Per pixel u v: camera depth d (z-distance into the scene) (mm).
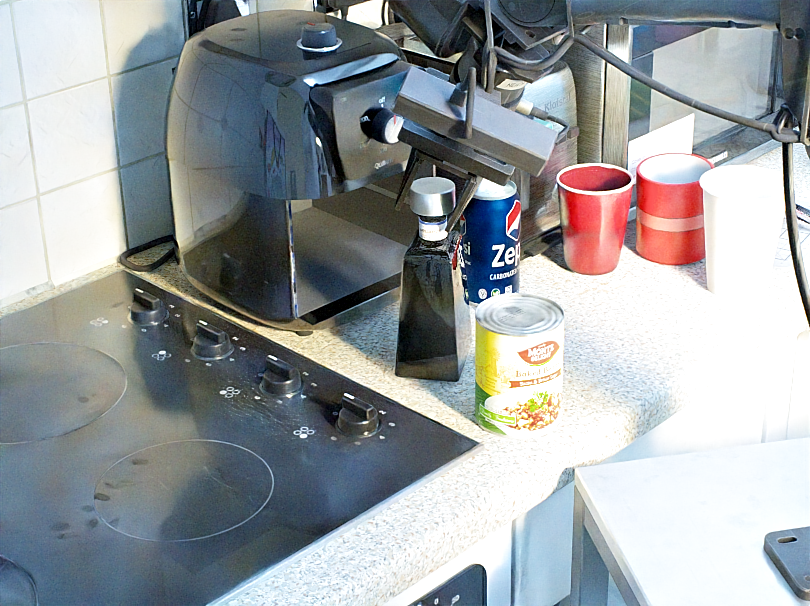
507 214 1472
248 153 1396
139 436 1308
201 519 1197
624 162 1624
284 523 1190
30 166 1522
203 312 1511
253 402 1355
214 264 1489
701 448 1507
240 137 1399
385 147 1416
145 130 1612
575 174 1589
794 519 1208
